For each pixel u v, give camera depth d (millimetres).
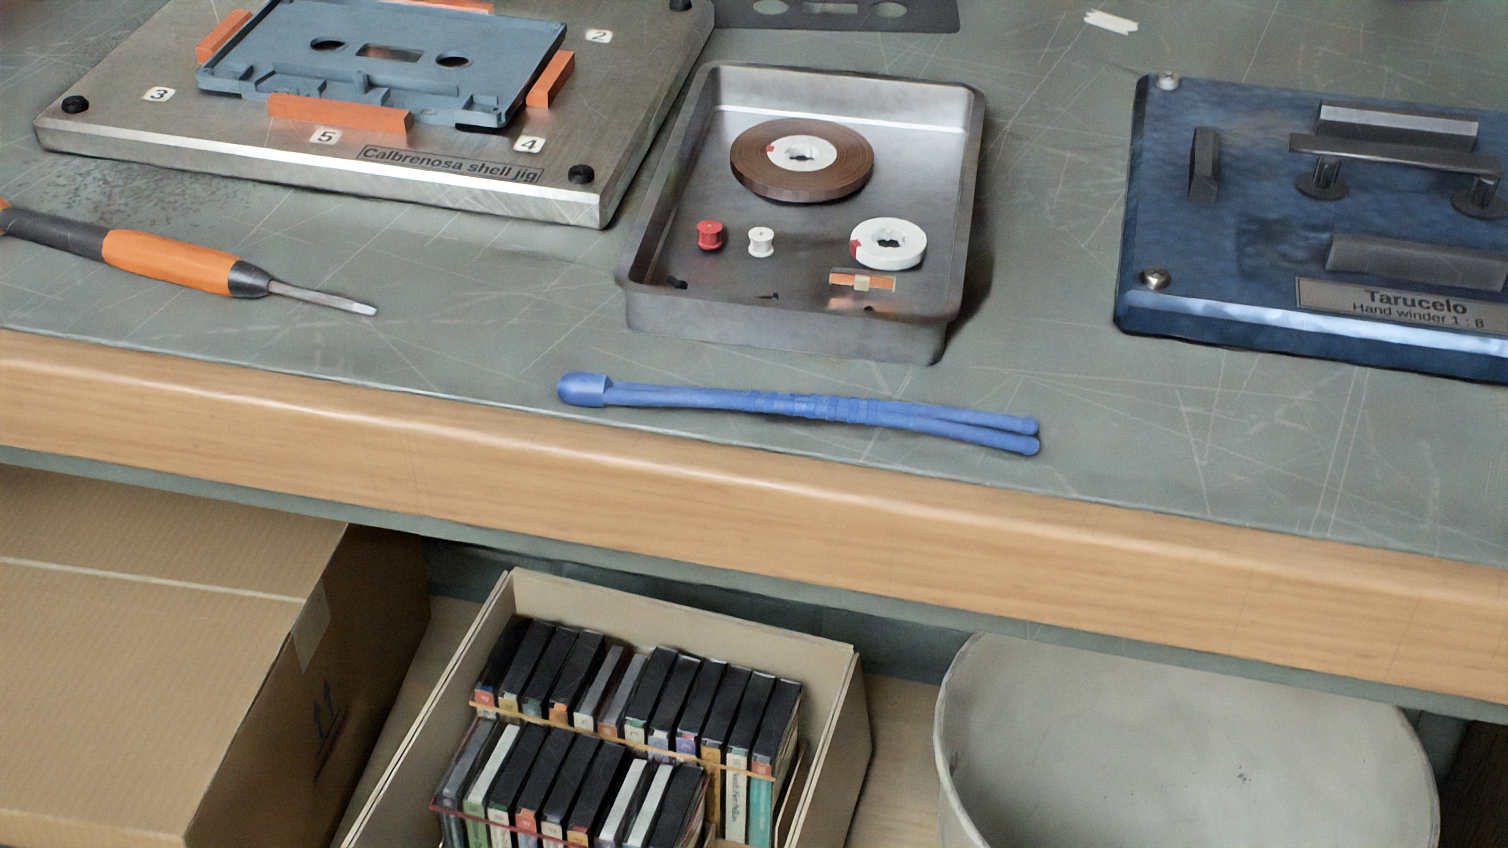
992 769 993
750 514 394
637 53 529
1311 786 948
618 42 535
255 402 409
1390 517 381
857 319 416
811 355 426
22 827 904
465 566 1388
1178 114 499
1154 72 550
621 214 477
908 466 393
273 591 1024
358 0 543
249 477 426
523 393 412
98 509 1080
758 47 560
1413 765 854
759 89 518
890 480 388
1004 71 549
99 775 915
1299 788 957
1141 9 586
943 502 383
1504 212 456
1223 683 968
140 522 1071
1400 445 402
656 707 1078
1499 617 362
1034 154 507
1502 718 428
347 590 1085
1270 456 398
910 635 1320
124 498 1089
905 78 510
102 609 1011
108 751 928
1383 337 416
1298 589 370
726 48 559
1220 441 402
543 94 498
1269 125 494
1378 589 365
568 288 448
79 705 953
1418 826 835
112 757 924
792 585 457
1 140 503
